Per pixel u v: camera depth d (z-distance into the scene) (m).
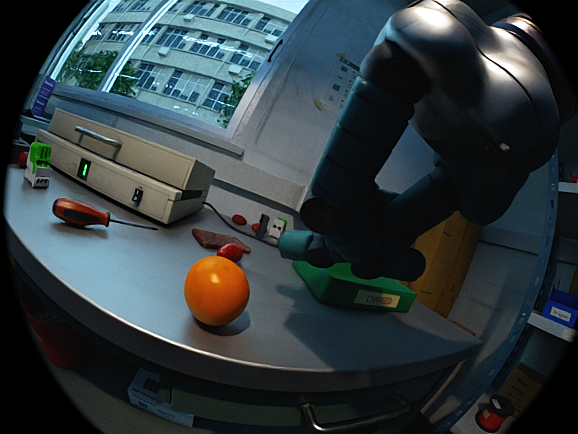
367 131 0.076
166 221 0.266
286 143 0.677
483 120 0.052
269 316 0.174
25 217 0.060
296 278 0.316
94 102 0.422
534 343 0.301
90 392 0.176
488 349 0.500
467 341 0.219
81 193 0.193
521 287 0.480
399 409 0.150
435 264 0.680
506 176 0.058
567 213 0.229
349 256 0.129
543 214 0.454
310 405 0.145
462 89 0.051
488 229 0.732
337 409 0.162
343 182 0.094
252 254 0.351
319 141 0.706
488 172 0.070
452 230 0.683
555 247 0.350
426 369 0.162
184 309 0.127
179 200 0.298
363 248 0.122
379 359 0.149
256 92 0.685
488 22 0.677
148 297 0.115
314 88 0.678
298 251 0.196
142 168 0.275
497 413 0.162
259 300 0.198
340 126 0.083
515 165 0.052
